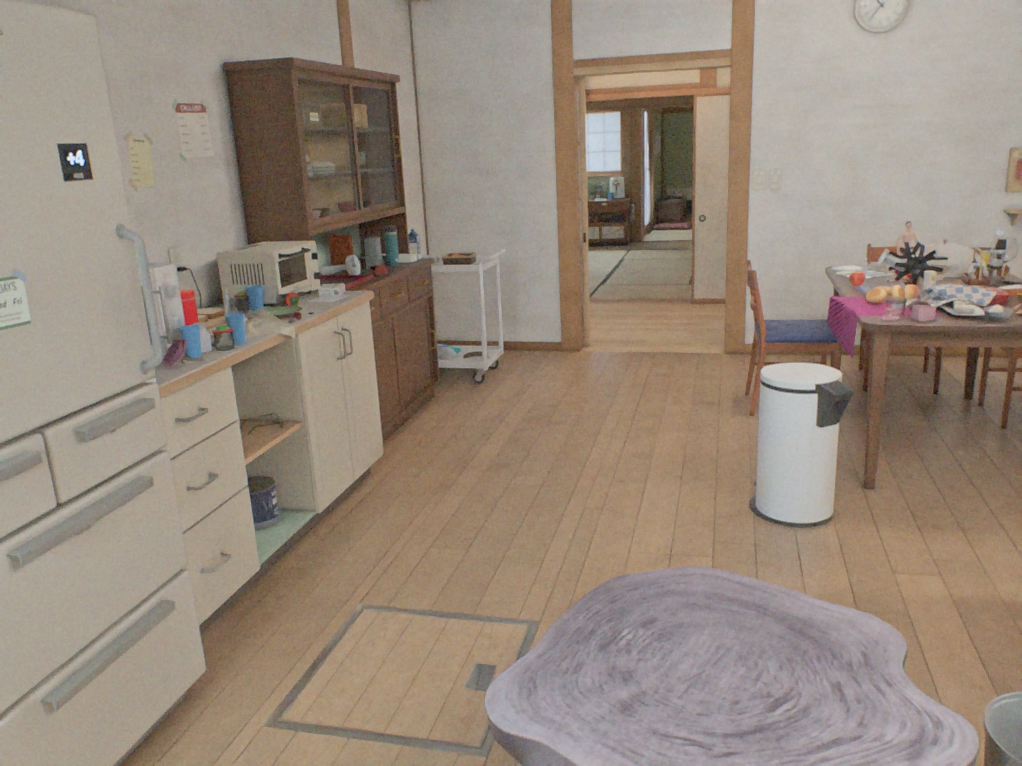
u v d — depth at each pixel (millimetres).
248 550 2922
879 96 5324
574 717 1668
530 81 5809
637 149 12118
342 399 3612
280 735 2287
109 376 2024
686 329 6789
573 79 5732
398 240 5077
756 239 5743
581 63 5688
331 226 4089
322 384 3426
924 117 5296
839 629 1917
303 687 2486
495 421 4774
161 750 2251
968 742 1551
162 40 3339
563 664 1838
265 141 3798
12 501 1756
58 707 1846
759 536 3278
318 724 2323
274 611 2907
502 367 5909
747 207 5688
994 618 2667
